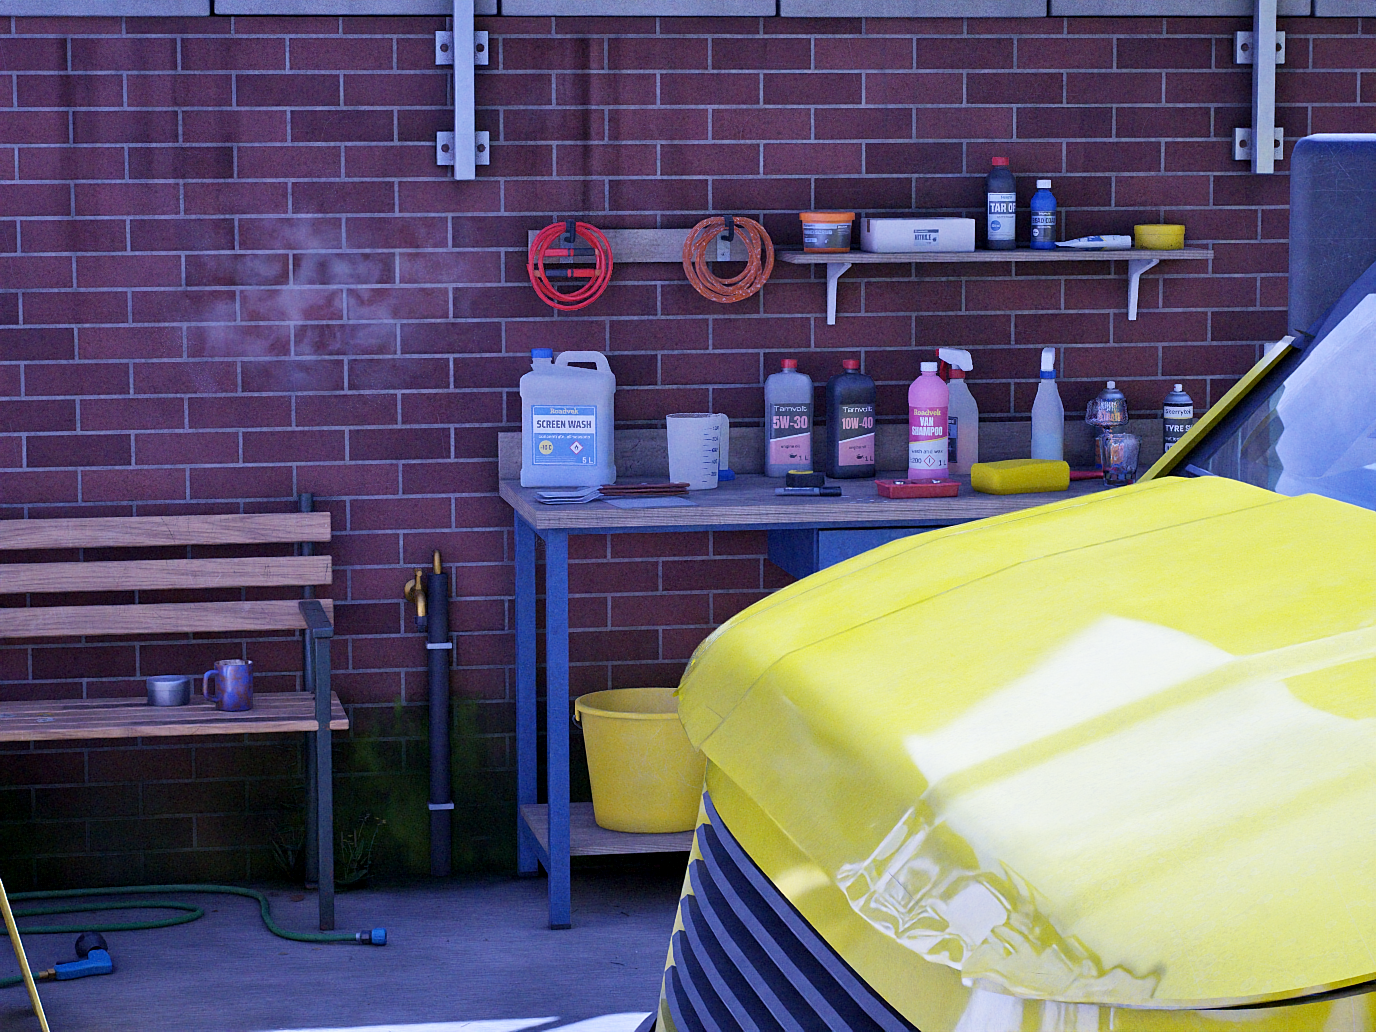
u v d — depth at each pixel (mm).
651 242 7420
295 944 6888
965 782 2814
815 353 7531
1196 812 2559
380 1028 6262
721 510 6908
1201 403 7699
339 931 6995
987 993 2597
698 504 6913
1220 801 2563
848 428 7387
